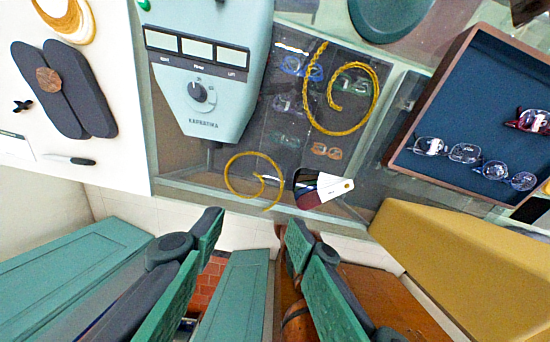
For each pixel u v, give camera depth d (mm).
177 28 133
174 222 1383
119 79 199
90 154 242
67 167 251
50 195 1057
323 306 51
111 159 245
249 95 160
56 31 173
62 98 196
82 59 185
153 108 236
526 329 111
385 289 1285
